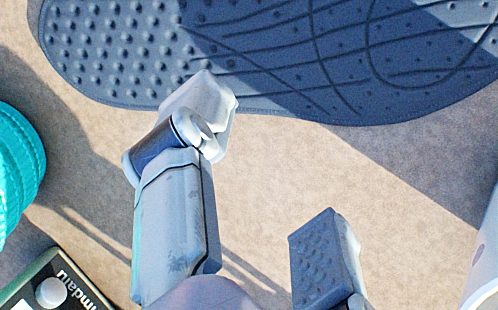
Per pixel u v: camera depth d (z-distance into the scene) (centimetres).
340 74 32.2
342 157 35.1
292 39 32.4
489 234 26.6
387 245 36.4
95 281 47.5
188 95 15.7
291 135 35.7
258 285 41.5
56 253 46.4
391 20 30.1
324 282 16.0
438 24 29.4
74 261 47.4
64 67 38.9
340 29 31.3
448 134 32.2
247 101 34.9
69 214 45.4
